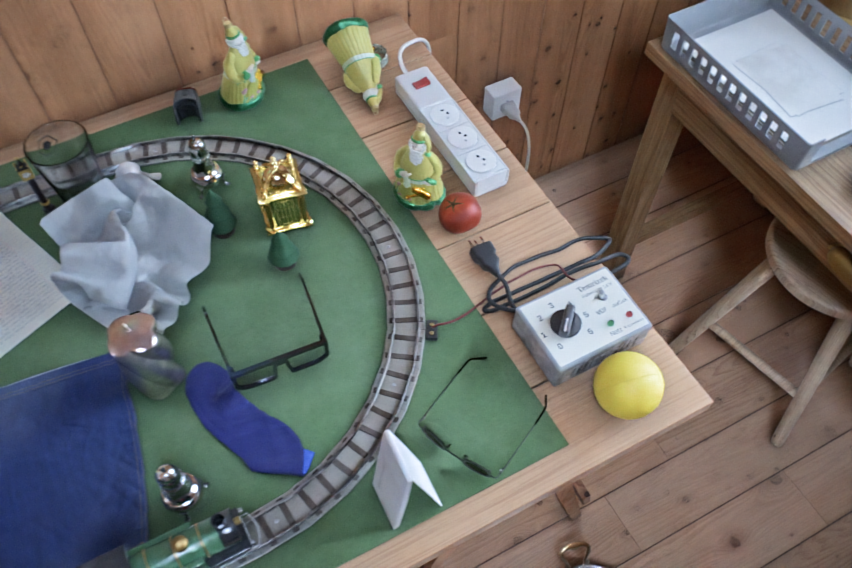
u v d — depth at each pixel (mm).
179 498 918
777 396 1820
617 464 1731
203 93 1360
